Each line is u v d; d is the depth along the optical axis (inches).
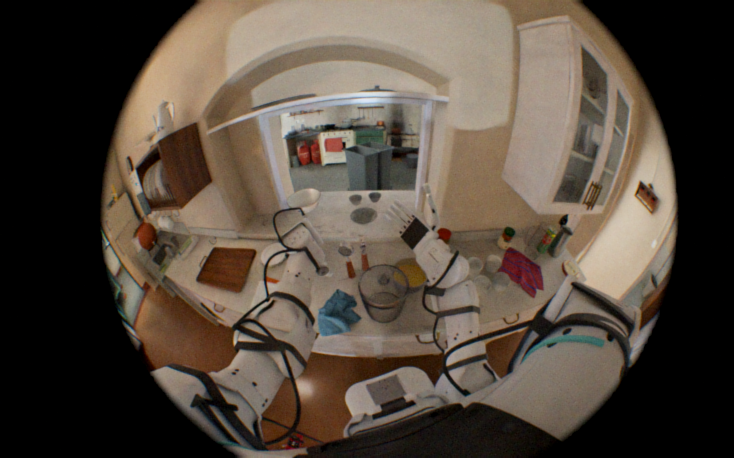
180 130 14.26
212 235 35.60
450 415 2.04
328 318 22.88
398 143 157.14
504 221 36.34
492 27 13.22
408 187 131.63
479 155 27.23
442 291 15.15
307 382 34.40
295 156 160.65
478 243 37.77
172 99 11.80
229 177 30.90
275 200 40.04
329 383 35.59
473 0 10.26
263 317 10.48
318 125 162.24
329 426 22.41
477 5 10.83
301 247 15.81
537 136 18.41
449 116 24.22
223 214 32.32
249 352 6.52
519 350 5.17
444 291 15.44
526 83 17.05
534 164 20.18
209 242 33.74
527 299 24.93
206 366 23.08
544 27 7.26
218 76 14.39
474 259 32.44
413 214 20.59
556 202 19.12
